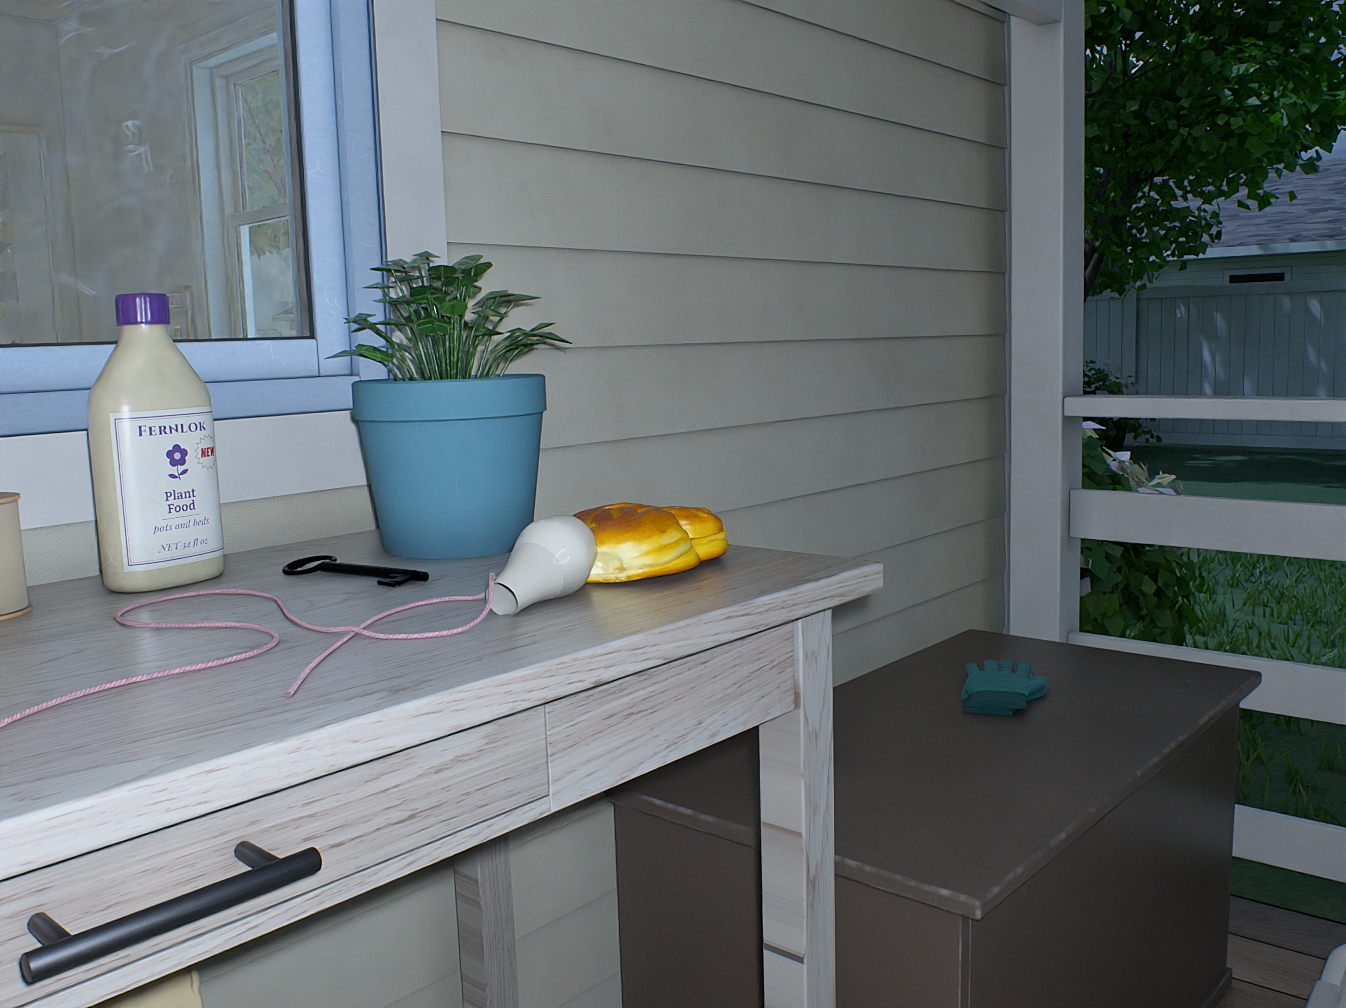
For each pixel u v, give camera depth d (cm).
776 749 92.4
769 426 168.2
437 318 93.0
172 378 89.4
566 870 142.9
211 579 93.3
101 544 88.6
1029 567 215.9
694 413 155.0
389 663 66.4
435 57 120.1
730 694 84.3
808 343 174.0
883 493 192.5
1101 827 135.3
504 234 128.8
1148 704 160.6
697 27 150.7
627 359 145.3
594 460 142.2
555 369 136.4
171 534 89.5
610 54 139.0
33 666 67.8
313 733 54.9
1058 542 211.6
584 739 73.4
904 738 150.7
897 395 193.1
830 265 177.0
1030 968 122.8
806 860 92.1
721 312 157.9
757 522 167.4
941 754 144.5
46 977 49.3
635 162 144.1
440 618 77.3
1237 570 536.5
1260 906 206.7
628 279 144.4
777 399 168.5
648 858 137.1
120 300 87.9
